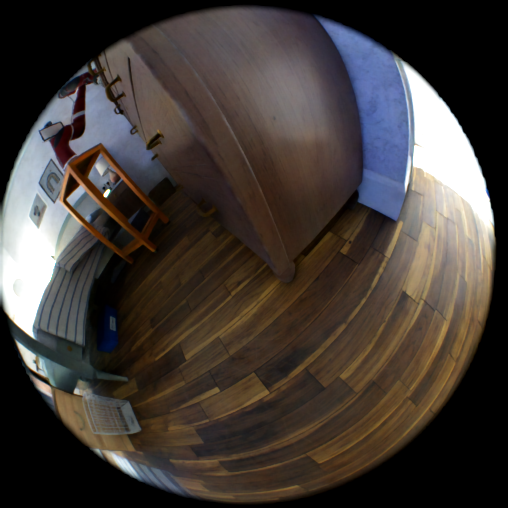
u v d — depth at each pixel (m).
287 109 0.122
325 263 0.377
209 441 0.175
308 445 0.111
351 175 0.286
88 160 0.426
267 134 0.134
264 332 0.346
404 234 0.285
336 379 0.206
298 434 0.146
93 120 0.545
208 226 0.731
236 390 0.275
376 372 0.166
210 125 0.098
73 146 0.543
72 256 0.472
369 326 0.237
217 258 0.570
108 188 1.126
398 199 0.266
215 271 0.536
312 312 0.324
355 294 0.295
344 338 0.253
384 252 0.302
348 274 0.330
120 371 0.431
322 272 0.368
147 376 0.376
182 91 0.064
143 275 0.784
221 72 0.065
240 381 0.288
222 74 0.067
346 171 0.263
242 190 0.156
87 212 1.125
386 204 0.321
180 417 0.245
